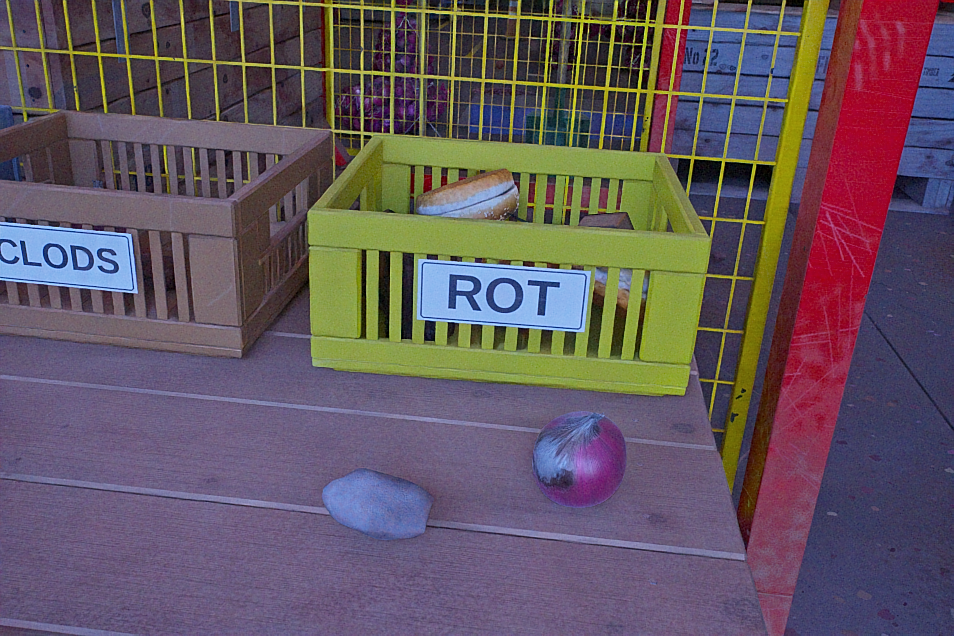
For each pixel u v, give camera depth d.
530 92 5.779
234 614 0.475
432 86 4.559
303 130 0.922
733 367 2.203
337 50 7.254
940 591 1.468
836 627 1.378
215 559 0.514
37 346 0.752
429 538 0.542
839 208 1.062
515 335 0.698
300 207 0.954
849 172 1.044
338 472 0.601
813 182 1.098
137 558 0.512
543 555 0.532
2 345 0.750
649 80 3.120
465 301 0.687
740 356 1.260
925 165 3.527
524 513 0.569
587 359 0.698
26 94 1.490
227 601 0.483
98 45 1.196
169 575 0.500
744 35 1.099
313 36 2.876
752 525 1.251
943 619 1.407
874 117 1.016
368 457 0.620
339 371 0.737
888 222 3.444
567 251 0.663
